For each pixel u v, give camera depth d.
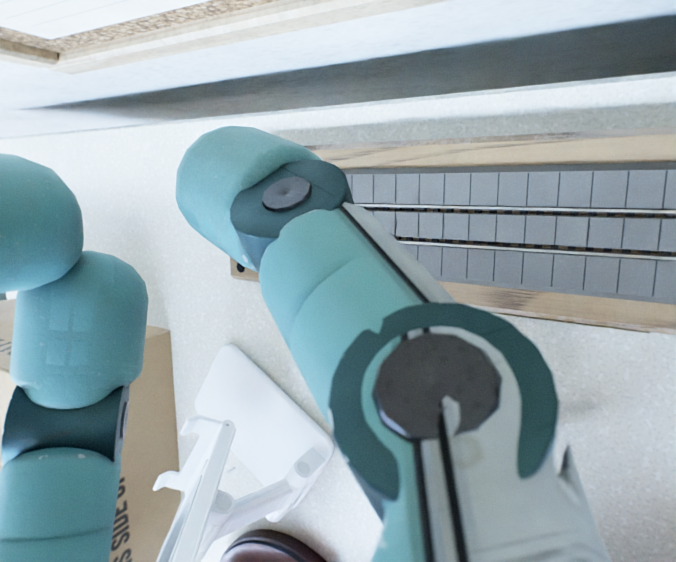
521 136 0.200
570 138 0.190
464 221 0.212
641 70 0.310
